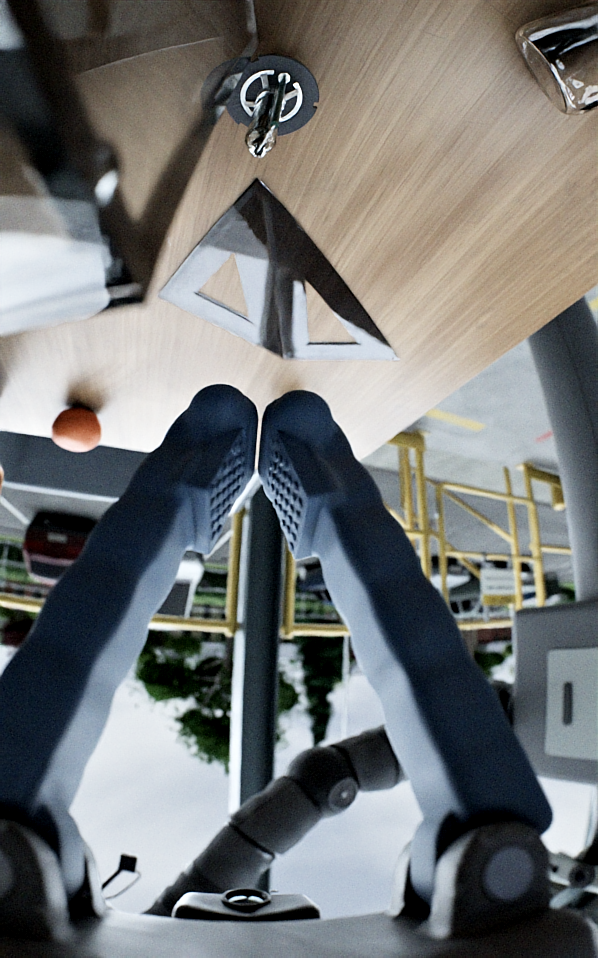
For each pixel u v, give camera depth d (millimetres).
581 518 526
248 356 298
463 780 53
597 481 506
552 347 601
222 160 148
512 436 2186
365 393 342
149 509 87
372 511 96
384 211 173
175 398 358
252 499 1713
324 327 264
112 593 71
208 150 142
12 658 58
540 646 511
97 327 261
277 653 1556
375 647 78
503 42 80
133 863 339
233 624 1581
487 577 2050
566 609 490
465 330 254
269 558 1737
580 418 544
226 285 229
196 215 178
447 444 2348
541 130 113
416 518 3640
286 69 89
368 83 109
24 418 389
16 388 331
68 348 281
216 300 241
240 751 1382
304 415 108
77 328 260
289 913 56
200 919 52
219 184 161
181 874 324
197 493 93
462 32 81
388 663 74
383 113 122
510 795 50
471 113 115
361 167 150
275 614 1647
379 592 80
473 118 117
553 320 602
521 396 1781
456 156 137
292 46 96
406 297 231
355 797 400
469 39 83
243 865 325
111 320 255
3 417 385
